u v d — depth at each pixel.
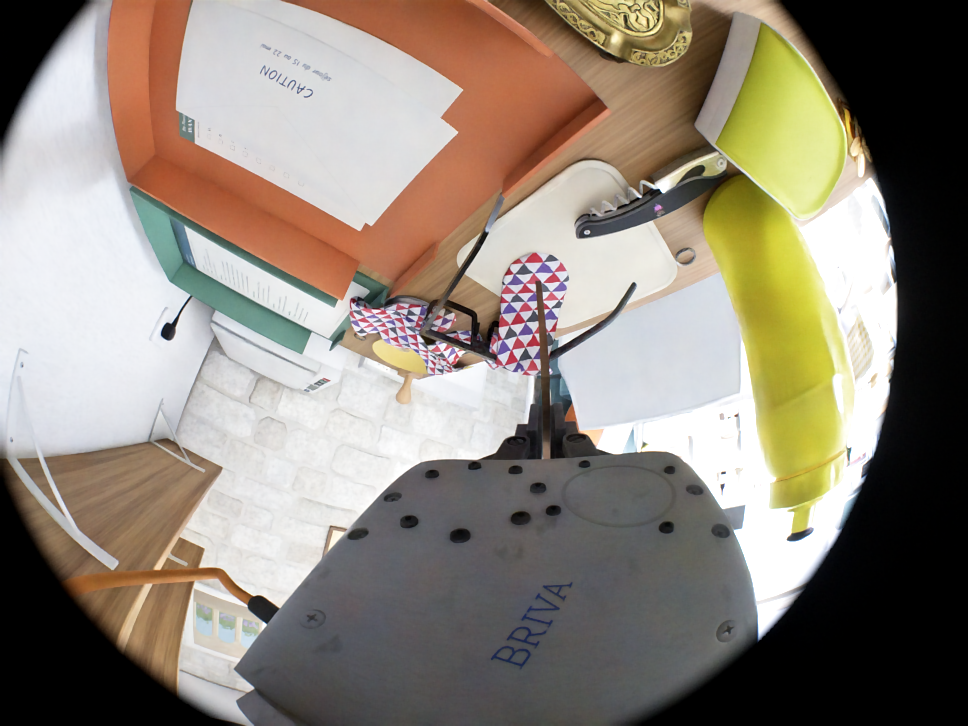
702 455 2.008
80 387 0.173
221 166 0.195
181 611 0.173
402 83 0.126
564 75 0.103
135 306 0.312
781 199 0.056
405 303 0.318
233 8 0.073
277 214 0.241
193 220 0.196
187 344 0.636
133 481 0.233
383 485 1.071
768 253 0.073
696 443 2.152
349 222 0.232
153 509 0.210
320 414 1.045
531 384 1.387
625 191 0.149
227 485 0.733
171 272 0.347
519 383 1.710
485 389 1.535
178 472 0.416
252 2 0.074
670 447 2.152
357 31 0.100
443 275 0.276
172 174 0.189
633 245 0.182
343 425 1.071
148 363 0.413
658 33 0.055
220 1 0.065
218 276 0.383
